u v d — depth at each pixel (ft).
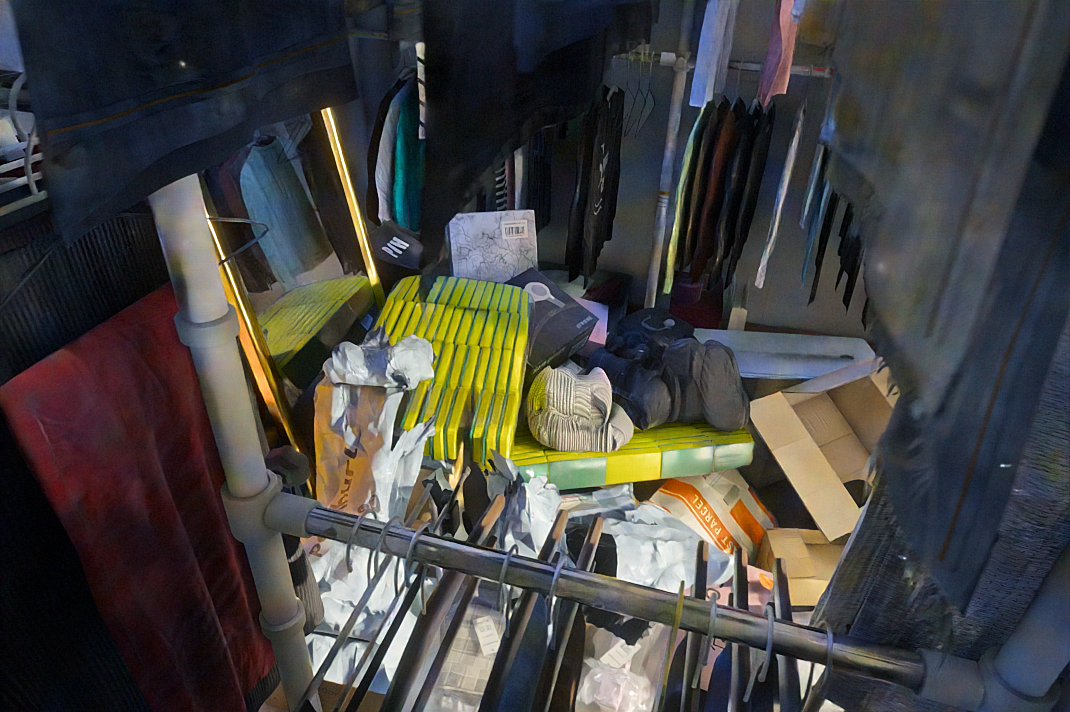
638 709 4.624
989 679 1.567
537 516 3.971
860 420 6.387
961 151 0.352
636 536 4.257
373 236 6.268
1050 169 0.477
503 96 0.787
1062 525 1.423
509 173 6.853
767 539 5.352
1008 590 1.533
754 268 8.204
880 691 1.830
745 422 5.331
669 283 6.573
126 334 1.762
